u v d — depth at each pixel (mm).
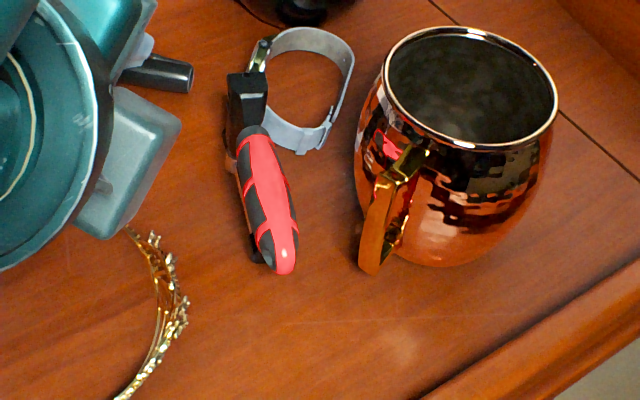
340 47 620
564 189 586
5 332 483
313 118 598
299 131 563
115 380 475
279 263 469
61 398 465
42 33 228
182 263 522
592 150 609
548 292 537
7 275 504
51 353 479
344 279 527
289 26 633
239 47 630
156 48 621
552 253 554
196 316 502
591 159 604
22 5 158
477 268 542
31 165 261
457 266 541
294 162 574
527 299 532
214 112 592
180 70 586
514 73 523
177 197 549
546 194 582
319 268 530
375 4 672
